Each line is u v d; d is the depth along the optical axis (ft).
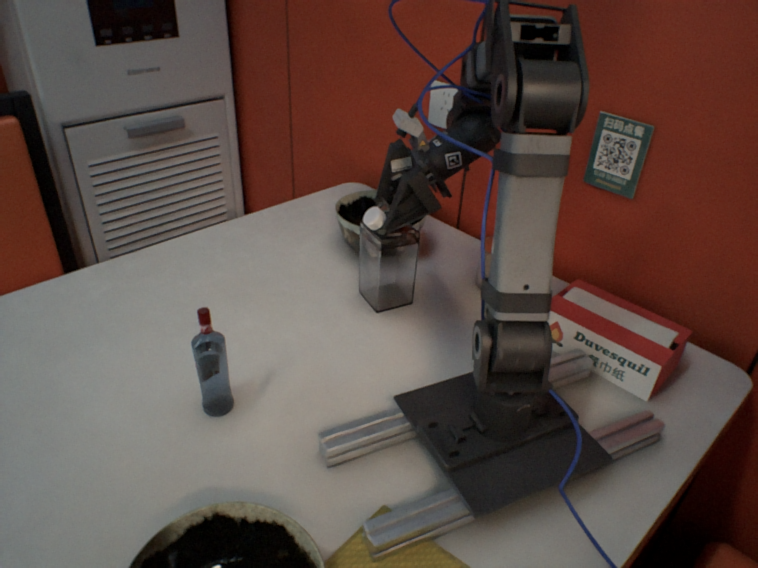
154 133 5.119
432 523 1.910
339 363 2.713
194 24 4.945
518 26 1.819
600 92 2.954
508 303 1.959
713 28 2.478
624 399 2.593
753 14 2.352
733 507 3.221
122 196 5.157
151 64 4.839
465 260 3.566
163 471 2.154
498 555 1.932
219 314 2.990
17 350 2.680
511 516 2.061
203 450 2.247
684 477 2.237
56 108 4.473
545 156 1.815
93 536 1.917
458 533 1.995
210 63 5.201
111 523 1.962
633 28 2.723
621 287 3.265
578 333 2.719
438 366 2.727
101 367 2.612
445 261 3.545
